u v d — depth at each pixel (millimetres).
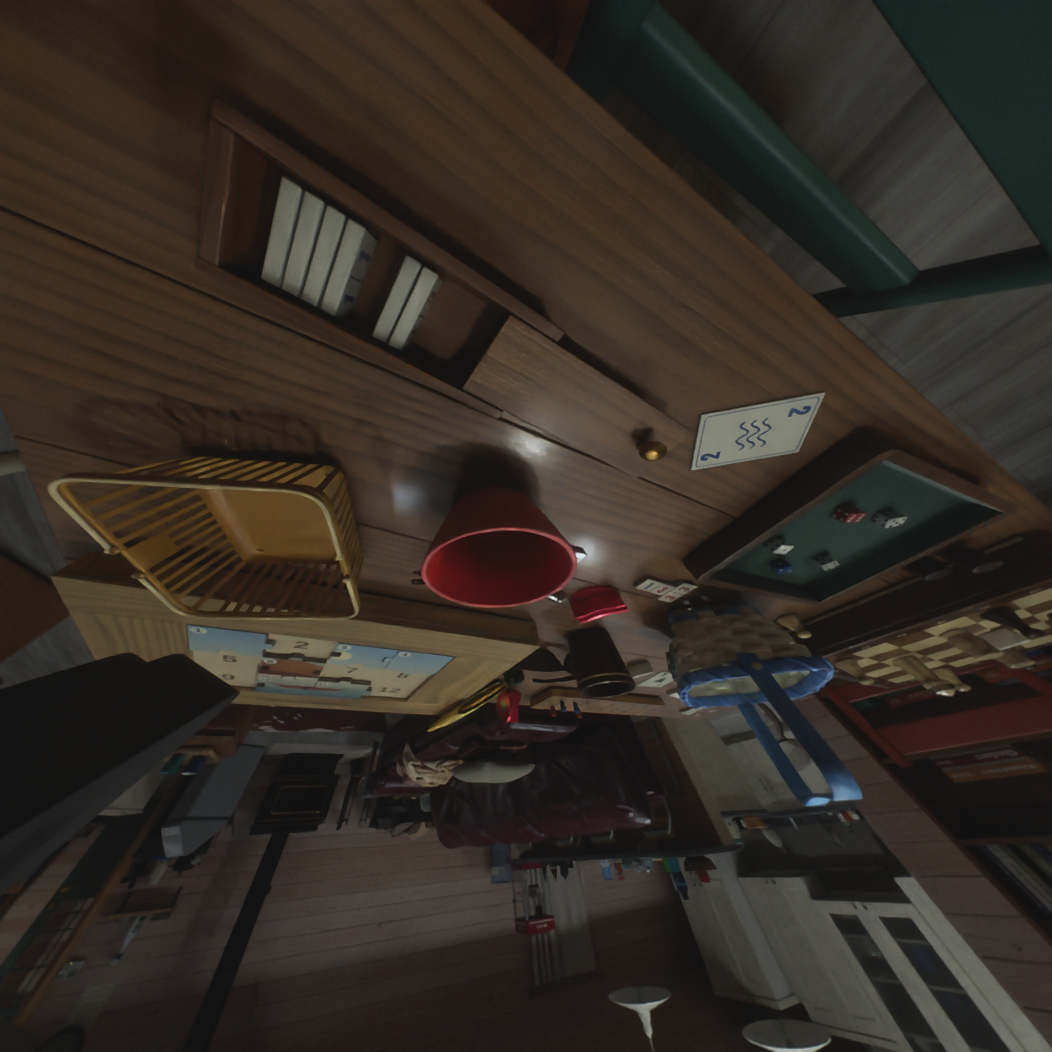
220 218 129
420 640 378
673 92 211
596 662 426
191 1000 2450
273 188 143
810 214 256
